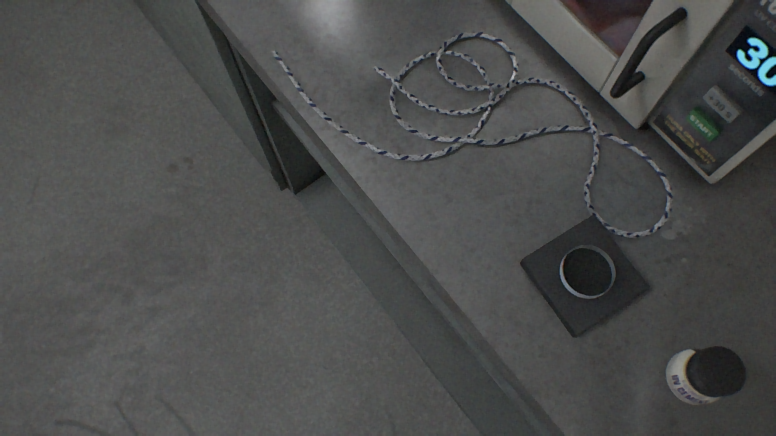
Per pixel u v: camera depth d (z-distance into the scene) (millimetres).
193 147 1458
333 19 549
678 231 486
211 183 1427
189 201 1412
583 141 512
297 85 520
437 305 871
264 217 1401
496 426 1154
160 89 1509
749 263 478
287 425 1252
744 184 501
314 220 1287
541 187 497
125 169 1436
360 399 1271
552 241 470
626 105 493
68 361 1288
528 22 533
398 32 545
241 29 544
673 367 435
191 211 1404
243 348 1302
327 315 1329
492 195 494
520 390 464
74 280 1346
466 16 552
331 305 1336
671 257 479
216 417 1255
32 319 1316
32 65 1526
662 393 445
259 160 1277
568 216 489
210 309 1329
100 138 1462
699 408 442
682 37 404
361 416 1260
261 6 552
